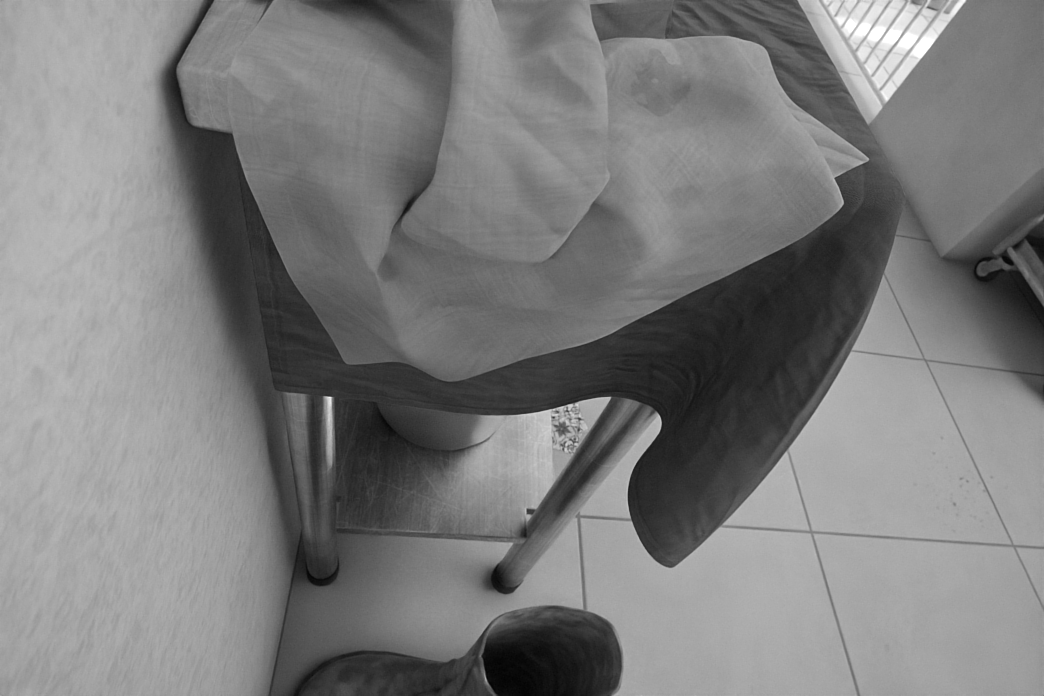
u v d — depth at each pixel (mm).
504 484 744
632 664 866
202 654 415
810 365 327
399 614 840
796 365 330
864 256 298
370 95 242
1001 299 1550
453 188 242
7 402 170
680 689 861
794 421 348
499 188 242
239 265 386
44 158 173
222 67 237
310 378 389
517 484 747
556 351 369
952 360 1378
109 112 205
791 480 1101
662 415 453
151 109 236
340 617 822
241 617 530
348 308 320
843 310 311
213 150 311
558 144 244
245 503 489
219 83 237
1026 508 1178
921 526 1103
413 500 709
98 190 204
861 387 1270
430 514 704
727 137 271
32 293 175
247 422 461
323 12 270
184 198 281
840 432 1189
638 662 869
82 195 195
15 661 190
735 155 270
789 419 346
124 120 216
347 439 735
